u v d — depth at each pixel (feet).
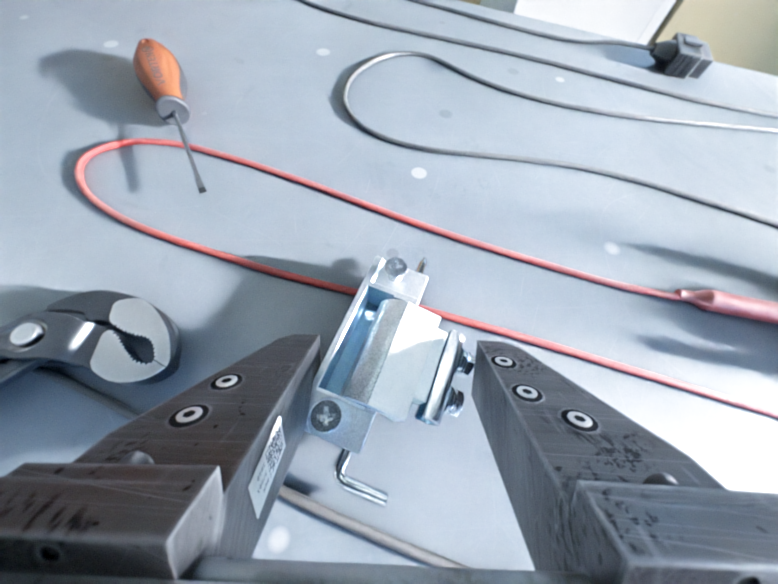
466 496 0.396
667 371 0.493
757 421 0.466
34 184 0.577
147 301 0.487
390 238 0.576
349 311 0.432
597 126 0.781
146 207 0.570
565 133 0.759
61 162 0.606
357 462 0.405
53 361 0.416
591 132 0.768
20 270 0.496
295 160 0.652
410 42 0.908
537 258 0.578
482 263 0.564
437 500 0.392
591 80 0.880
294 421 0.318
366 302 0.495
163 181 0.601
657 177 0.707
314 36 0.886
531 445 0.239
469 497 0.396
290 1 0.973
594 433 0.248
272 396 0.280
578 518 0.177
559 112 0.798
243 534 0.215
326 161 0.657
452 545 0.372
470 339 0.495
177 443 0.225
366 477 0.398
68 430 0.399
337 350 0.414
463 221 0.607
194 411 0.256
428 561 0.355
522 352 0.380
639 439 0.244
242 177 0.620
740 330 0.537
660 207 0.663
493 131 0.743
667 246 0.614
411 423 0.432
